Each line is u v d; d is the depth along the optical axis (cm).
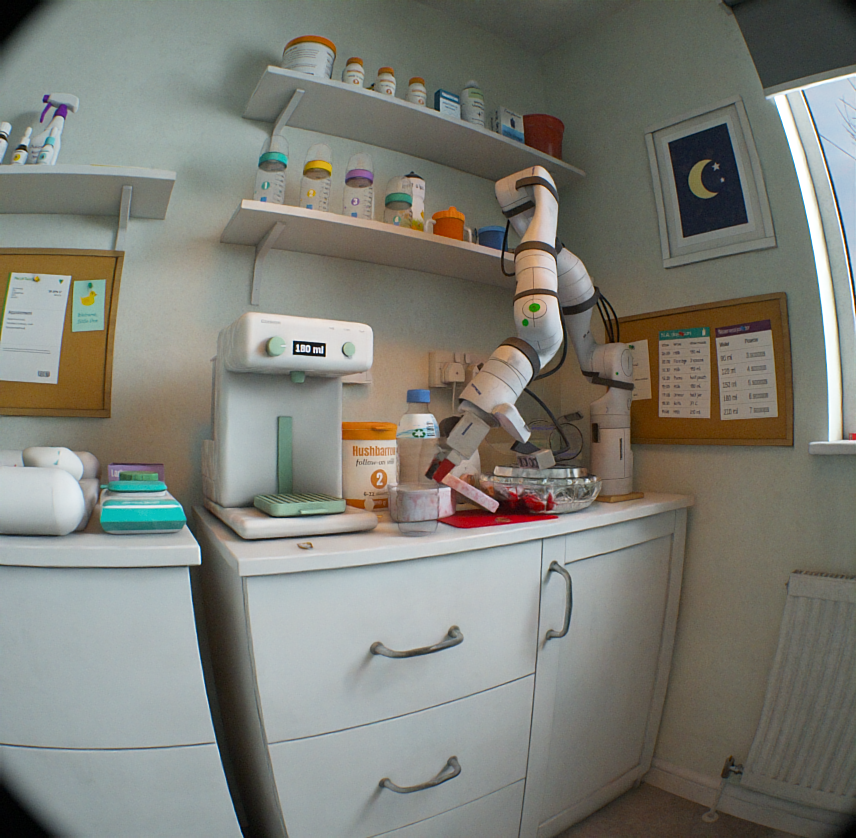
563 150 149.7
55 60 70.1
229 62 96.4
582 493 92.0
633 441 128.5
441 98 110.4
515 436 78.3
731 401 105.7
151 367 91.0
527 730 83.2
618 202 133.1
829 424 86.6
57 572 40.7
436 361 124.6
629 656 101.3
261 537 66.3
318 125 107.2
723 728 98.1
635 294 129.9
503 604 79.9
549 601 85.7
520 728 82.2
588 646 93.1
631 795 107.2
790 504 93.2
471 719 76.1
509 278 131.5
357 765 64.2
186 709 47.3
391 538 72.7
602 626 95.4
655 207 122.9
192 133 93.3
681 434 117.0
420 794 70.0
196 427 96.3
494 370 77.5
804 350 91.2
